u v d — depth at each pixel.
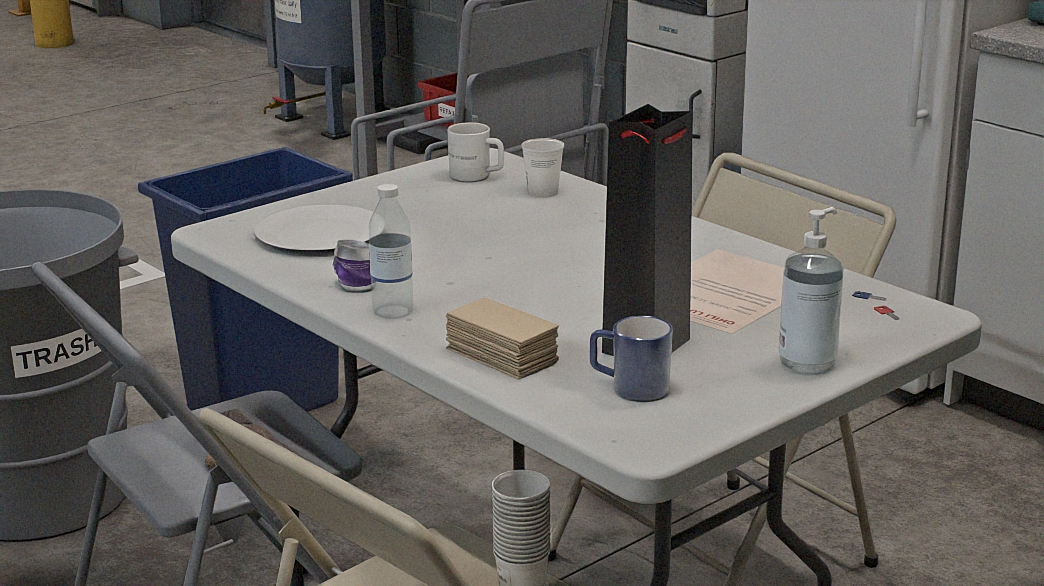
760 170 3.068
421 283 2.611
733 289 2.573
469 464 3.569
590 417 2.166
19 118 6.125
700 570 3.161
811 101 3.772
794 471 3.524
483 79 3.680
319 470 1.976
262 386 3.694
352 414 2.984
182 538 3.290
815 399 2.209
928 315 2.471
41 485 3.235
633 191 2.253
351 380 2.960
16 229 3.448
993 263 3.584
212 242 2.795
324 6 5.676
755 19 3.837
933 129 3.529
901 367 2.320
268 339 3.660
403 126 5.392
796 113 3.817
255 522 3.066
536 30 3.690
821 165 3.801
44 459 3.211
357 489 1.931
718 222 3.117
